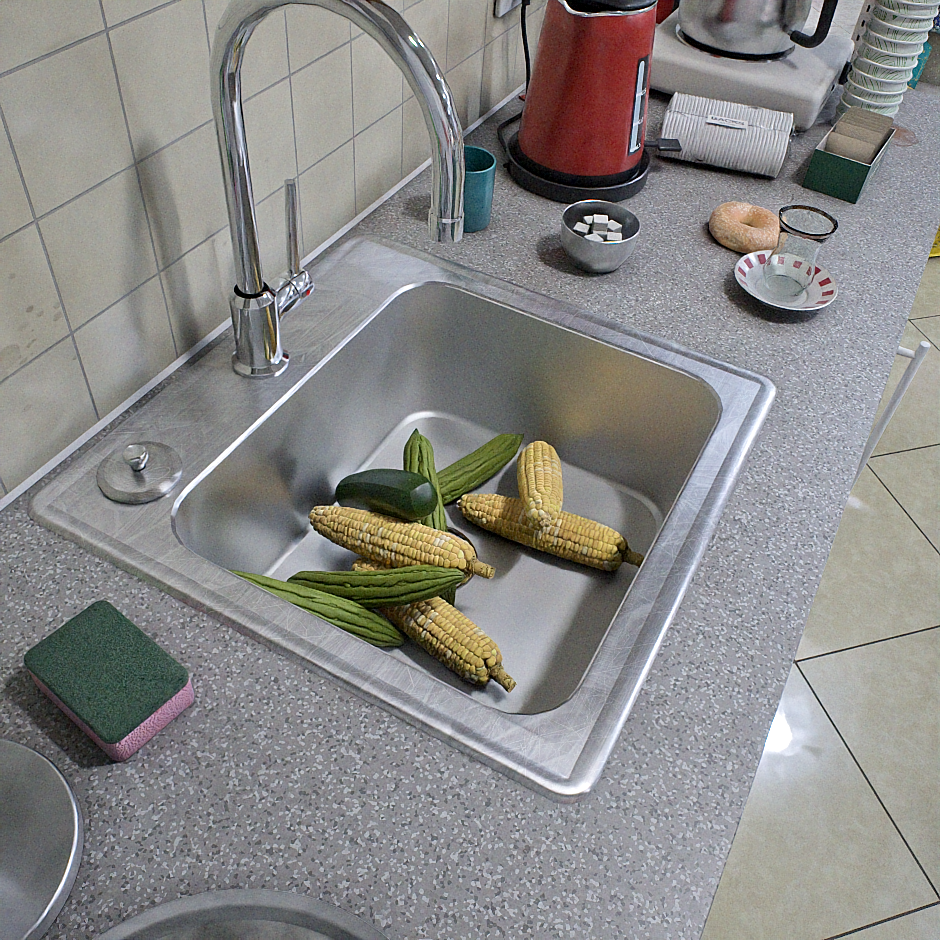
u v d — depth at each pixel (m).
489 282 0.968
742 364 0.905
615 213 1.016
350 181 0.996
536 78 1.053
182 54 0.705
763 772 1.572
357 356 0.918
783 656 0.670
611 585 0.917
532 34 1.272
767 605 0.701
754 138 1.138
